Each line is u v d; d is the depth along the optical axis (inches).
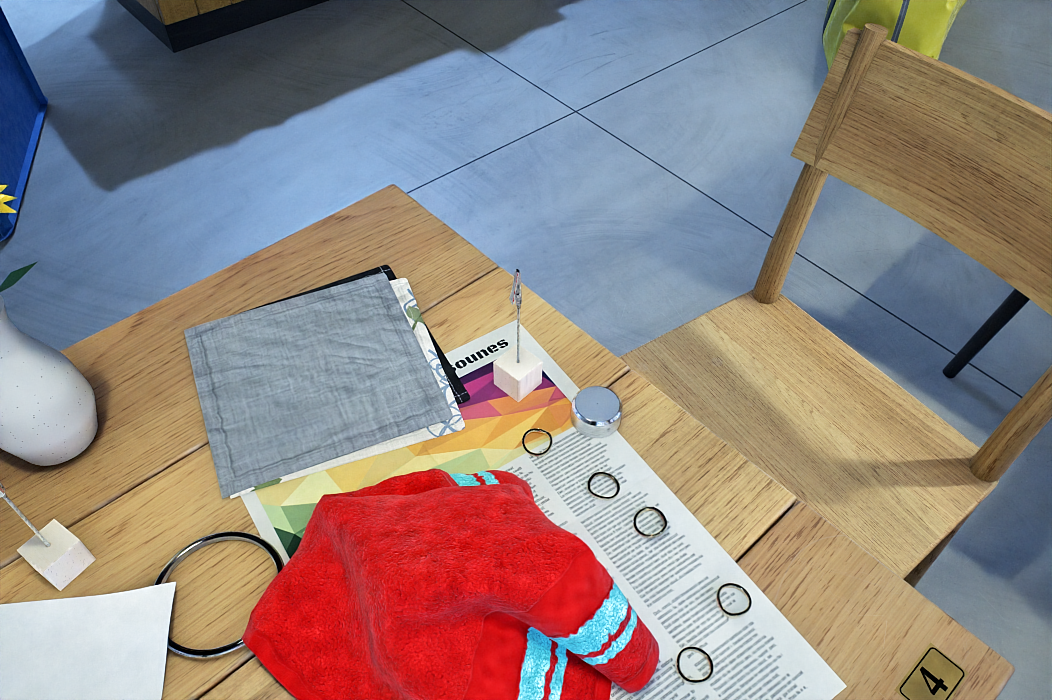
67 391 20.12
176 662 18.01
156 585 18.88
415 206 28.63
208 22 91.67
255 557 19.70
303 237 27.45
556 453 21.83
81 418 20.67
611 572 19.59
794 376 37.96
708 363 38.42
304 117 83.19
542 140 81.23
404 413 22.45
